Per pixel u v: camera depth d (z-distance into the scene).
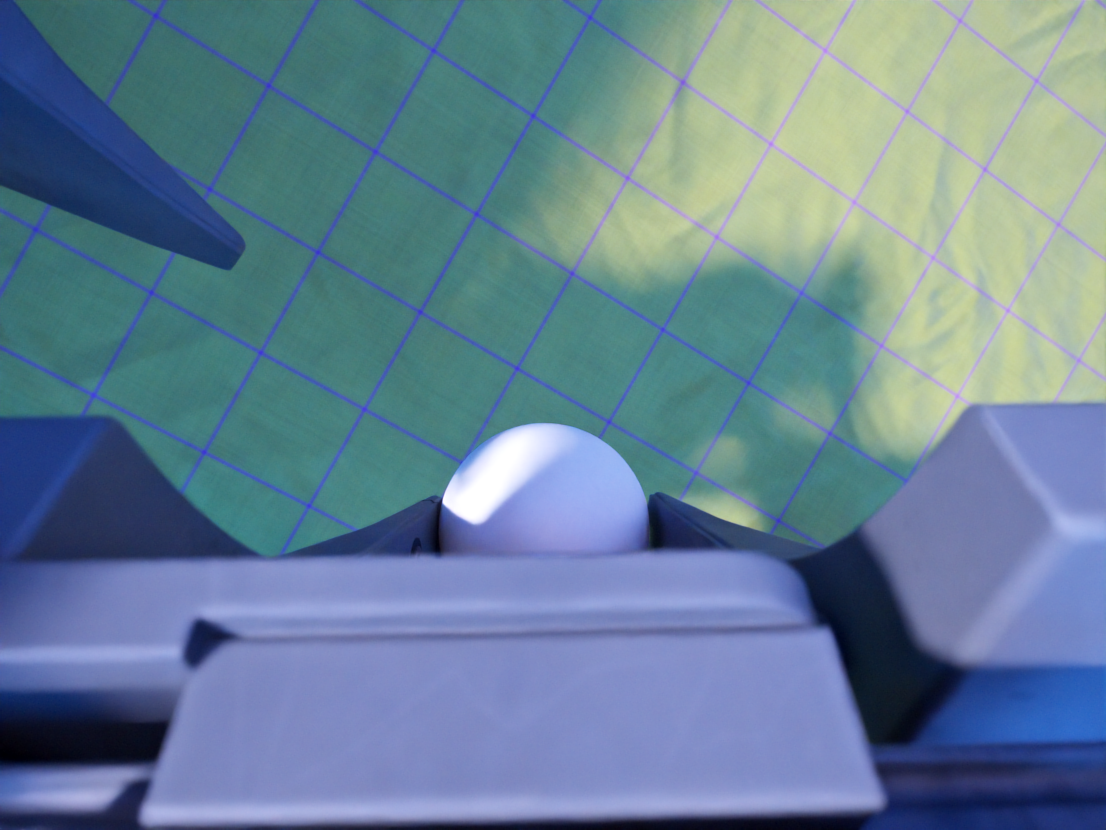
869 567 0.059
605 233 0.357
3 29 0.081
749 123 0.361
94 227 0.323
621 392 0.367
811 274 0.375
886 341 0.385
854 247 0.377
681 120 0.356
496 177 0.346
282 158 0.331
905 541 0.053
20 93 0.085
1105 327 0.404
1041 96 0.383
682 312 0.367
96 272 0.325
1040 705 0.051
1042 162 0.387
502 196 0.347
